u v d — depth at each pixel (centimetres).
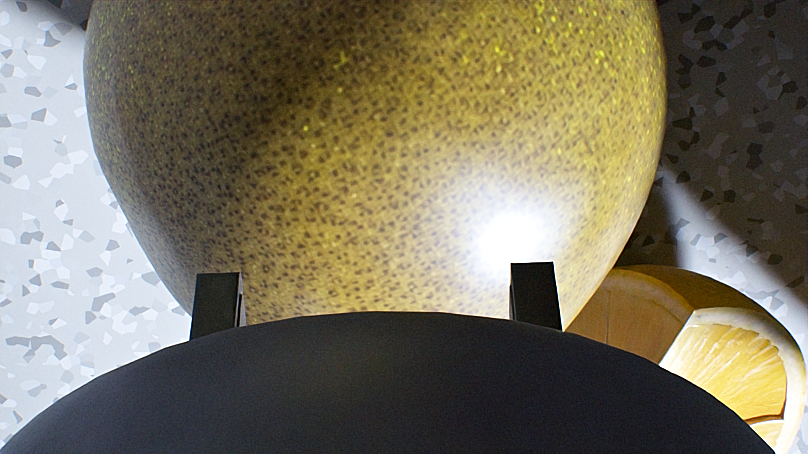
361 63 24.5
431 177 24.8
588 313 32.8
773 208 34.2
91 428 15.8
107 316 34.5
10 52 31.9
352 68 24.5
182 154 25.6
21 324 34.5
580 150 25.7
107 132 26.7
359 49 24.5
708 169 33.7
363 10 24.5
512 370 15.7
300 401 15.2
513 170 25.2
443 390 15.3
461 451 14.7
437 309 26.0
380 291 25.6
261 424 15.1
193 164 25.5
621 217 27.0
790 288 35.0
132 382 16.1
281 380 15.5
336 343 15.9
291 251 25.4
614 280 32.4
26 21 31.7
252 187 25.1
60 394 35.3
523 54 25.1
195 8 25.2
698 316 31.2
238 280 19.4
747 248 34.6
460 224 25.2
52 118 32.6
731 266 34.7
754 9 32.3
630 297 32.1
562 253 26.3
